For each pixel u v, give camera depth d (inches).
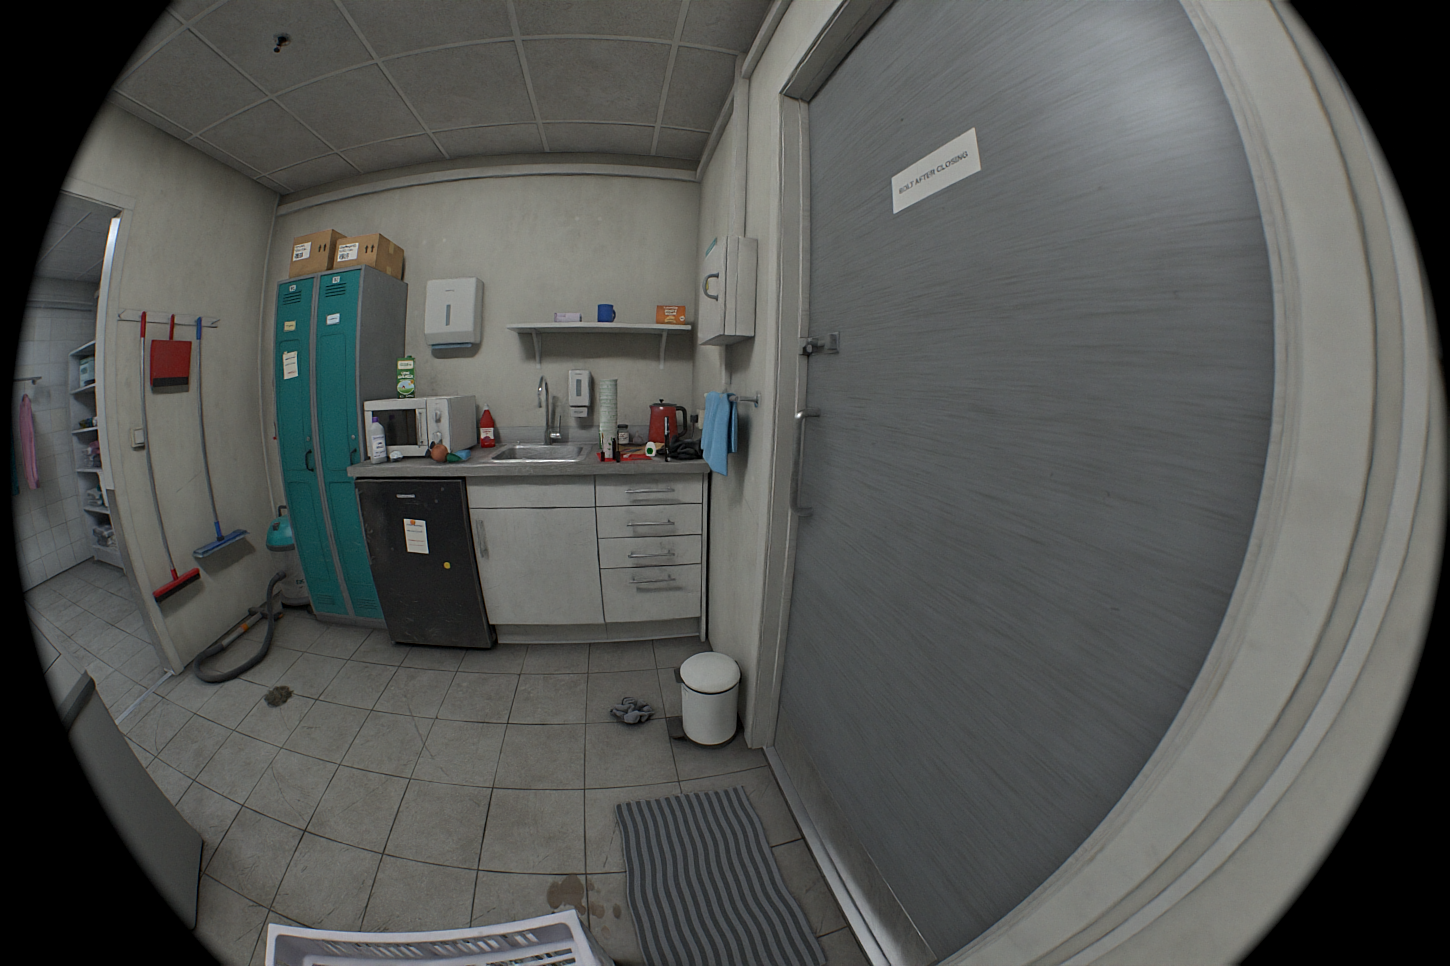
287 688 34.89
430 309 63.48
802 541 40.07
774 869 28.05
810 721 36.65
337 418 51.19
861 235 27.84
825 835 30.68
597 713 51.17
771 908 23.49
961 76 14.85
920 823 18.89
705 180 72.22
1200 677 6.14
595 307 77.35
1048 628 13.76
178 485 30.39
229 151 24.54
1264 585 4.05
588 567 64.12
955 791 16.91
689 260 80.53
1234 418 6.47
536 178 68.28
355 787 25.99
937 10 14.20
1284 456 3.92
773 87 33.93
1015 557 16.13
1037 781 12.04
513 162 65.97
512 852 26.29
